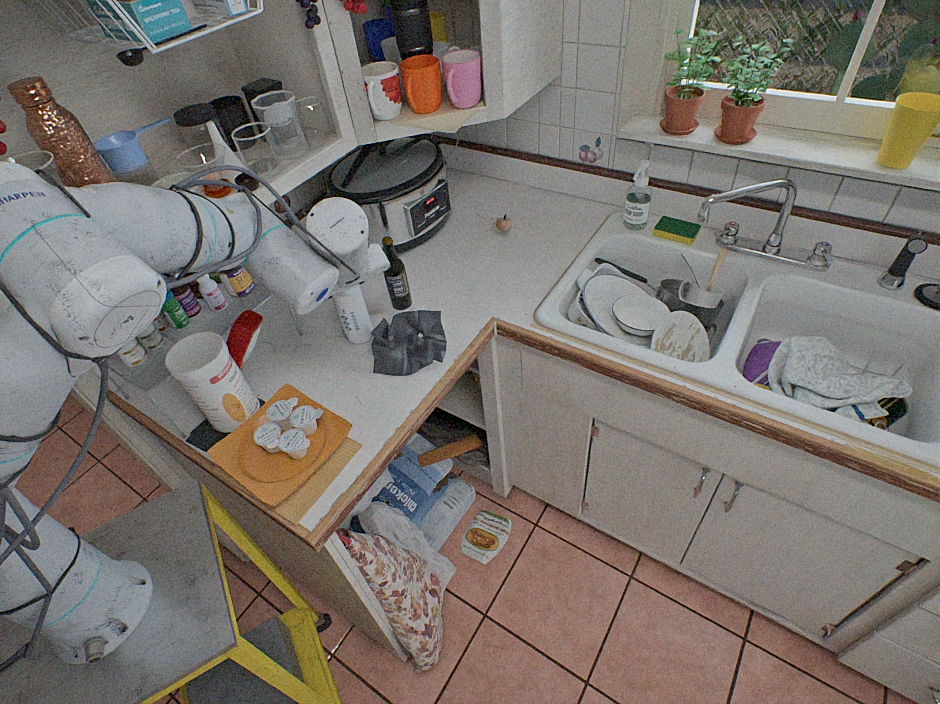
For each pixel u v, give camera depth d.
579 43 1.343
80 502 2.090
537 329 1.231
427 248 1.504
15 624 0.881
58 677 0.817
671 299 1.315
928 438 1.017
